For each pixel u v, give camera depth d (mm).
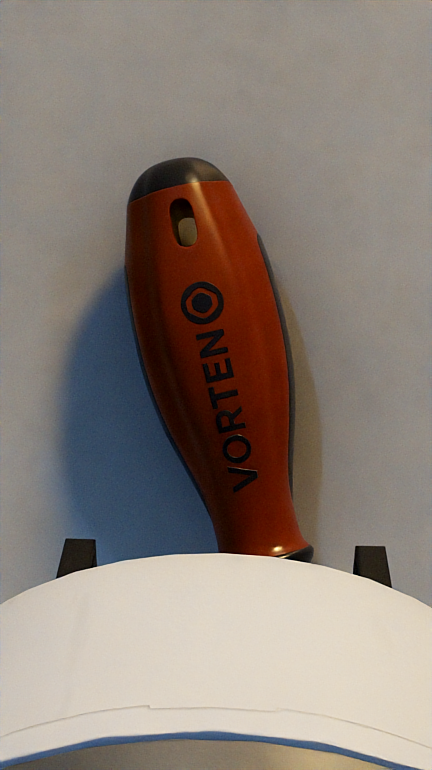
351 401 262
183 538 260
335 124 263
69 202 261
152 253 238
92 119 261
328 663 137
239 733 104
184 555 157
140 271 240
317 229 262
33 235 260
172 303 236
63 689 132
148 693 129
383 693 135
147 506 260
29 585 259
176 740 102
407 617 152
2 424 259
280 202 262
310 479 261
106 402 260
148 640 138
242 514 240
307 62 263
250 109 262
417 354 262
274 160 262
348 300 262
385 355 262
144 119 262
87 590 149
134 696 129
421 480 262
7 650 143
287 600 146
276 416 241
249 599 145
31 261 260
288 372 243
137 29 262
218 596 145
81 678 133
